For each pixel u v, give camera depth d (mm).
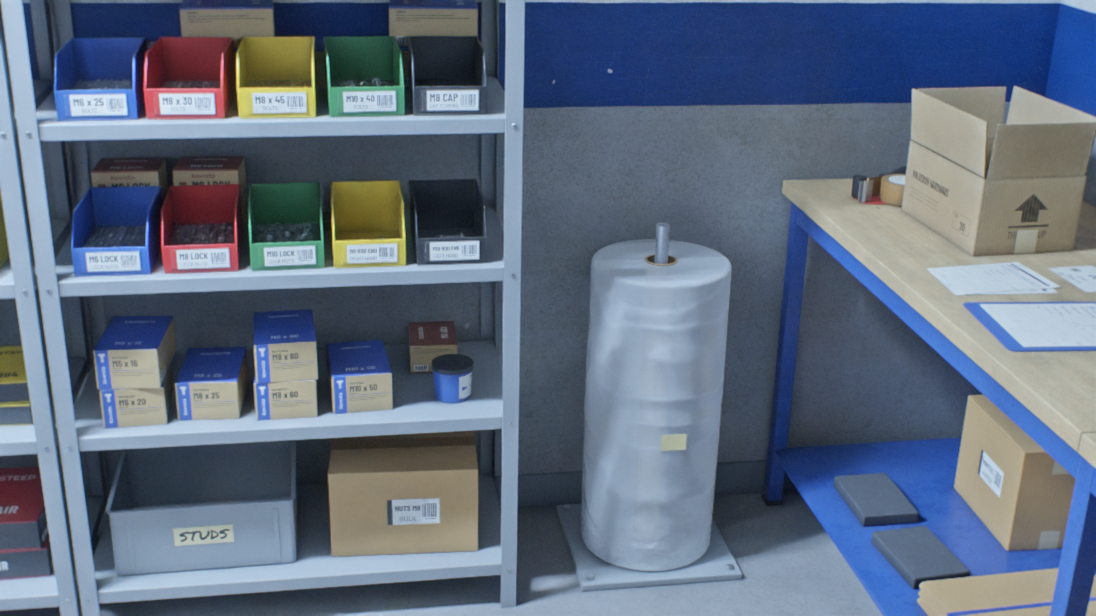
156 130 2478
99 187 2757
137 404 2721
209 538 2882
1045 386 2083
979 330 2302
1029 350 2215
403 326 3193
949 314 2371
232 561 2915
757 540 3312
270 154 2981
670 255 3027
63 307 3033
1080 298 2466
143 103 2588
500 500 3415
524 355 3277
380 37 2738
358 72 2756
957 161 2716
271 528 2902
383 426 2790
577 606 3022
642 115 3094
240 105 2512
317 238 2763
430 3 2791
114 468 3190
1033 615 2644
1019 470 2904
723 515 3425
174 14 2832
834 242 2935
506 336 2755
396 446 3024
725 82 3098
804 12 3066
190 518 2856
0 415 2715
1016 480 2919
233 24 2696
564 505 3399
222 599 3013
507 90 2558
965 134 2664
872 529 3052
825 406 3481
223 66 2516
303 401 2782
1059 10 3170
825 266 3325
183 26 2677
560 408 3350
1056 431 1999
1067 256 2699
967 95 2914
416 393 2926
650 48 3037
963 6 3126
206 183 2811
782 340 3307
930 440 3523
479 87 2576
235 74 2736
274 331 2783
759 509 3459
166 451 3106
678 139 3132
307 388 2773
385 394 2828
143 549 2863
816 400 3469
